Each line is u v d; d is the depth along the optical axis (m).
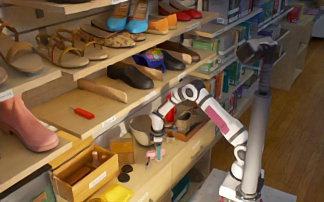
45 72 0.913
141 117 1.780
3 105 1.020
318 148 3.046
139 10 1.389
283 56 4.021
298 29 3.805
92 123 1.143
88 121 1.155
